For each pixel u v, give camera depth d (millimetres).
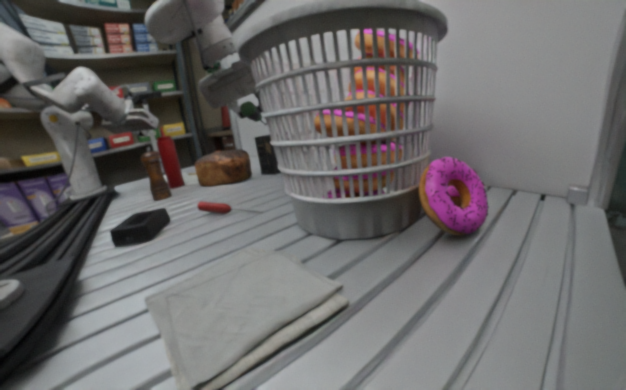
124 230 357
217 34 410
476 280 215
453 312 184
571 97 305
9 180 1171
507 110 386
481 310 180
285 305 204
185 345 164
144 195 714
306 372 150
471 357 153
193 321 190
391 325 182
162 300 221
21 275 225
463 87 432
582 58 280
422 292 212
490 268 227
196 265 297
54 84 1220
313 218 329
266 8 814
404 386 133
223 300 216
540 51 317
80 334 180
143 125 672
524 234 273
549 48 306
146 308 218
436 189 278
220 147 2075
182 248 343
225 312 201
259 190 608
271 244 333
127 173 1648
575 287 176
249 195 573
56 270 229
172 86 1562
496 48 365
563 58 297
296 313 188
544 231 270
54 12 1115
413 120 272
